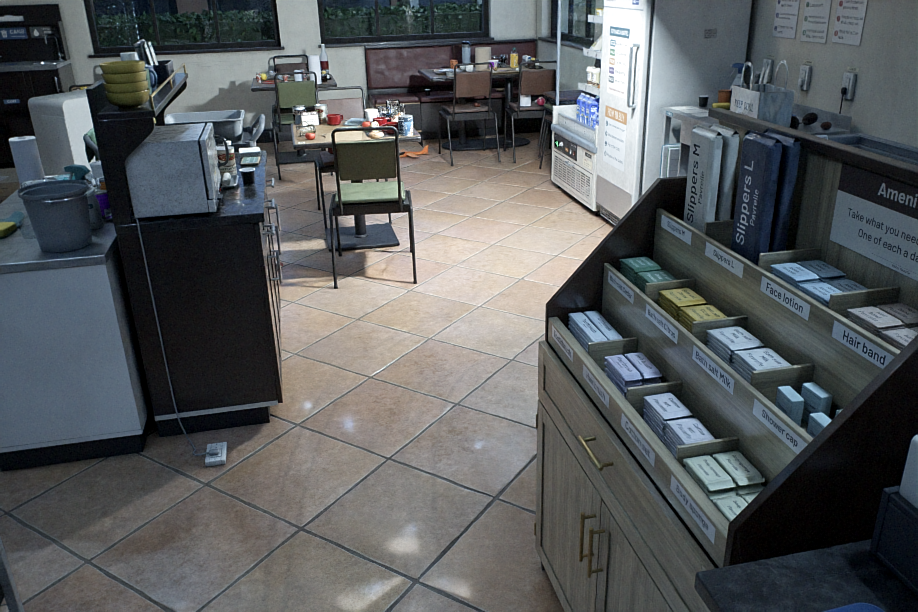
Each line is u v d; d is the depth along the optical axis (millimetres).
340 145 4103
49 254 2602
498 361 3509
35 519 2556
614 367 1673
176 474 2769
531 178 6560
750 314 1555
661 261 1917
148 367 2868
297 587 2244
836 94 3946
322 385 3343
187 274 2769
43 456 2824
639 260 1909
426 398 3220
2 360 2646
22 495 2678
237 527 2495
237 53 7875
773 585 1031
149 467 2813
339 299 4222
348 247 4948
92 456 2866
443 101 8071
